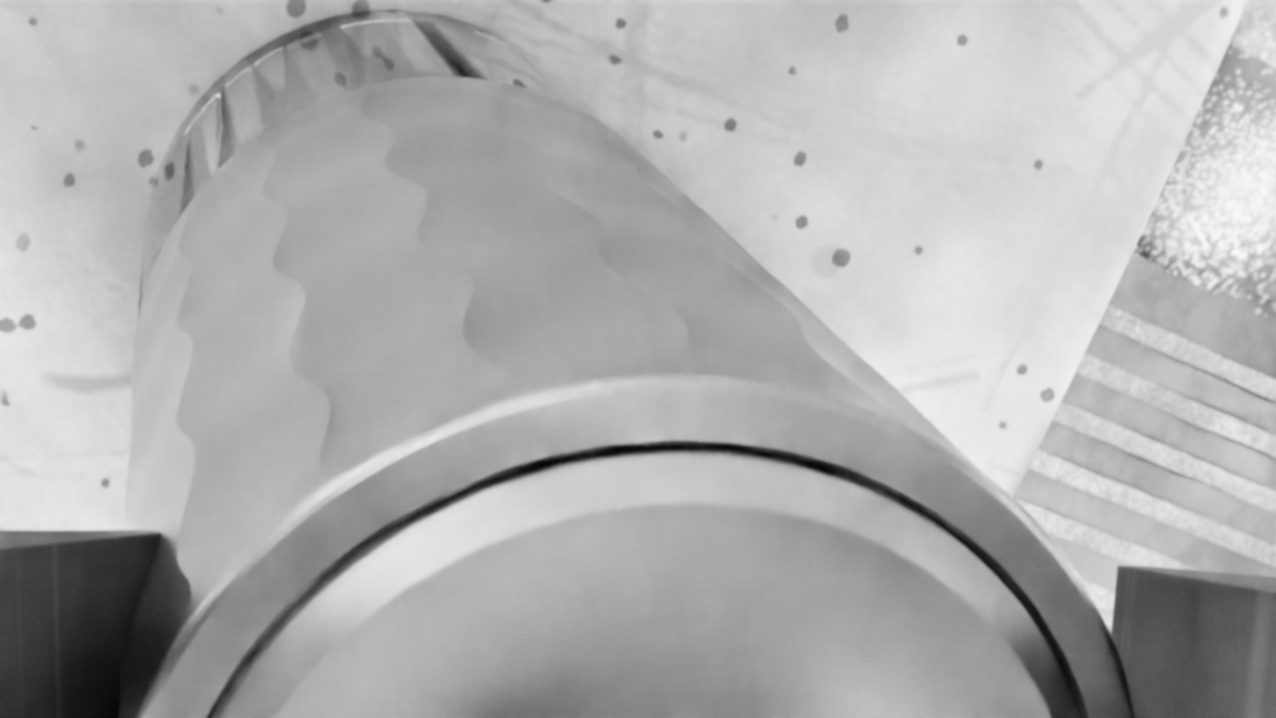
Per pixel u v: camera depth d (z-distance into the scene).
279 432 0.111
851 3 0.243
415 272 0.125
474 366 0.105
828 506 0.101
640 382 0.100
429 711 0.098
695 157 0.243
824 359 0.112
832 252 0.249
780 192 0.246
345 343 0.118
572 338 0.109
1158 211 1.246
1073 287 0.256
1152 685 0.114
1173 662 0.111
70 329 0.232
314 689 0.097
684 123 0.242
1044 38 0.249
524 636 0.098
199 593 0.100
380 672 0.097
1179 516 1.283
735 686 0.101
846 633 0.102
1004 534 0.105
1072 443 1.259
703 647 0.100
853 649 0.102
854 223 0.249
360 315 0.122
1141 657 0.116
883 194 0.249
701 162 0.244
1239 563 1.301
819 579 0.101
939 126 0.249
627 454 0.100
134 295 0.233
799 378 0.106
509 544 0.097
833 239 0.249
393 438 0.100
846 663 0.102
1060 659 0.107
